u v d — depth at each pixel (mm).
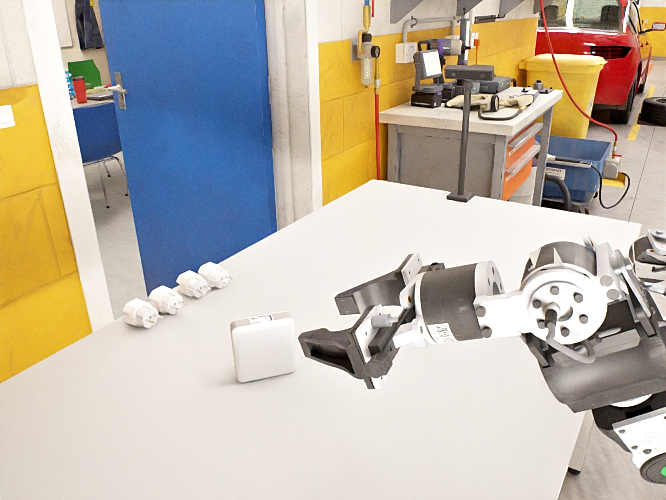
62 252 1159
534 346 405
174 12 1964
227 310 1016
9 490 637
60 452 694
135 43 2143
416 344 415
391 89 2344
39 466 672
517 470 655
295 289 1085
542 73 3992
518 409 754
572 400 422
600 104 5835
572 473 1663
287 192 1997
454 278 401
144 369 855
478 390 793
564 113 4025
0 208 1025
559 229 1335
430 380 817
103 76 6505
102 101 3824
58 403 782
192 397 792
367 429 726
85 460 682
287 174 1968
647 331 375
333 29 1876
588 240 388
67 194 1136
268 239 1314
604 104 5840
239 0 1777
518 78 4158
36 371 852
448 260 1189
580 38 5583
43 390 809
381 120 2278
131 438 717
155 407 773
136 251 3259
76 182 1149
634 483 1619
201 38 1931
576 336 359
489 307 374
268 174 1985
